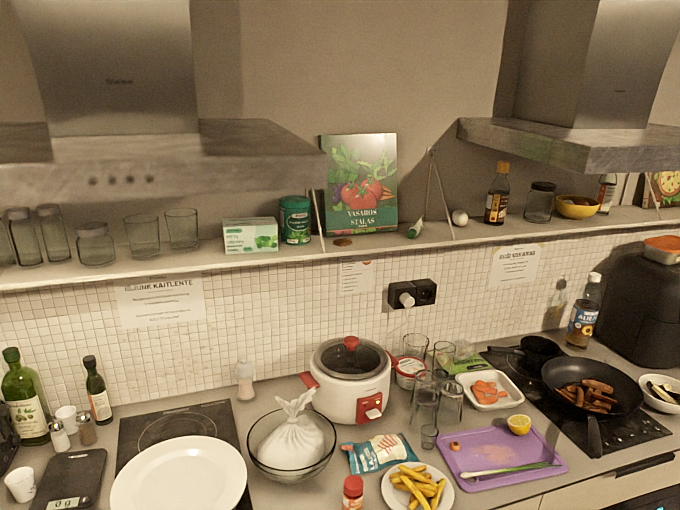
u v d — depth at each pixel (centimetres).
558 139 97.8
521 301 167.8
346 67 115.5
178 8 79.2
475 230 134.2
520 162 143.8
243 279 129.3
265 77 110.5
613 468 117.3
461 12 118.8
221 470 106.0
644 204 161.5
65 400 127.1
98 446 118.8
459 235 129.9
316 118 118.3
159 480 103.0
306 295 138.0
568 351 165.8
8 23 91.8
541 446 122.7
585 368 147.6
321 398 126.4
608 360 161.3
